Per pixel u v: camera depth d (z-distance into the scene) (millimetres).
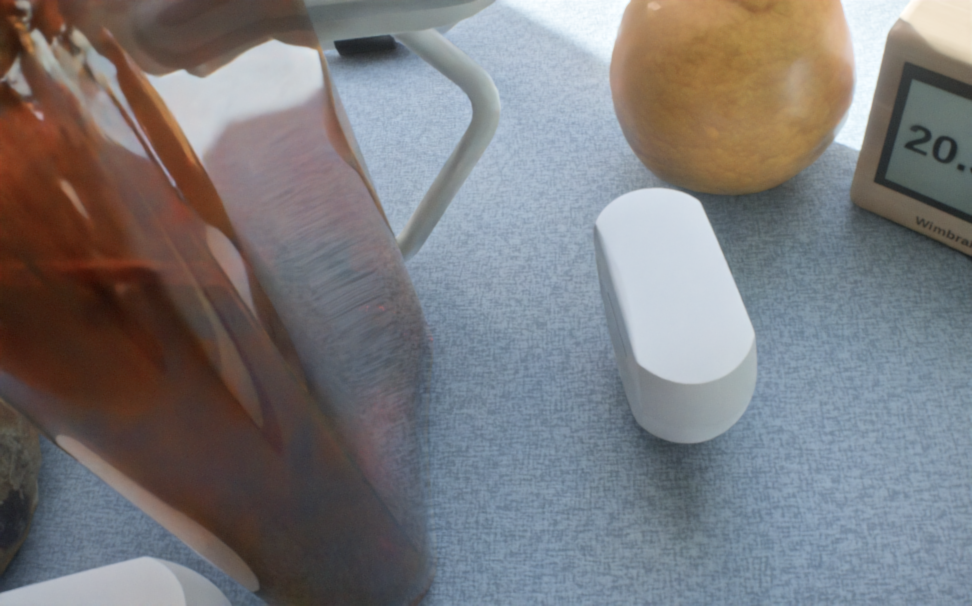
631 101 215
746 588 173
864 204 225
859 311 210
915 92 188
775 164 208
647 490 190
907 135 198
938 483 179
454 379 218
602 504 190
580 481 195
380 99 297
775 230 230
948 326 202
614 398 207
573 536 187
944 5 185
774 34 191
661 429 171
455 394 215
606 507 190
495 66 297
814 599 169
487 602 180
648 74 207
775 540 178
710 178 216
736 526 181
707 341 161
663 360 160
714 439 195
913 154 201
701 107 201
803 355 205
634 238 179
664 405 163
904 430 188
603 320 222
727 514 183
